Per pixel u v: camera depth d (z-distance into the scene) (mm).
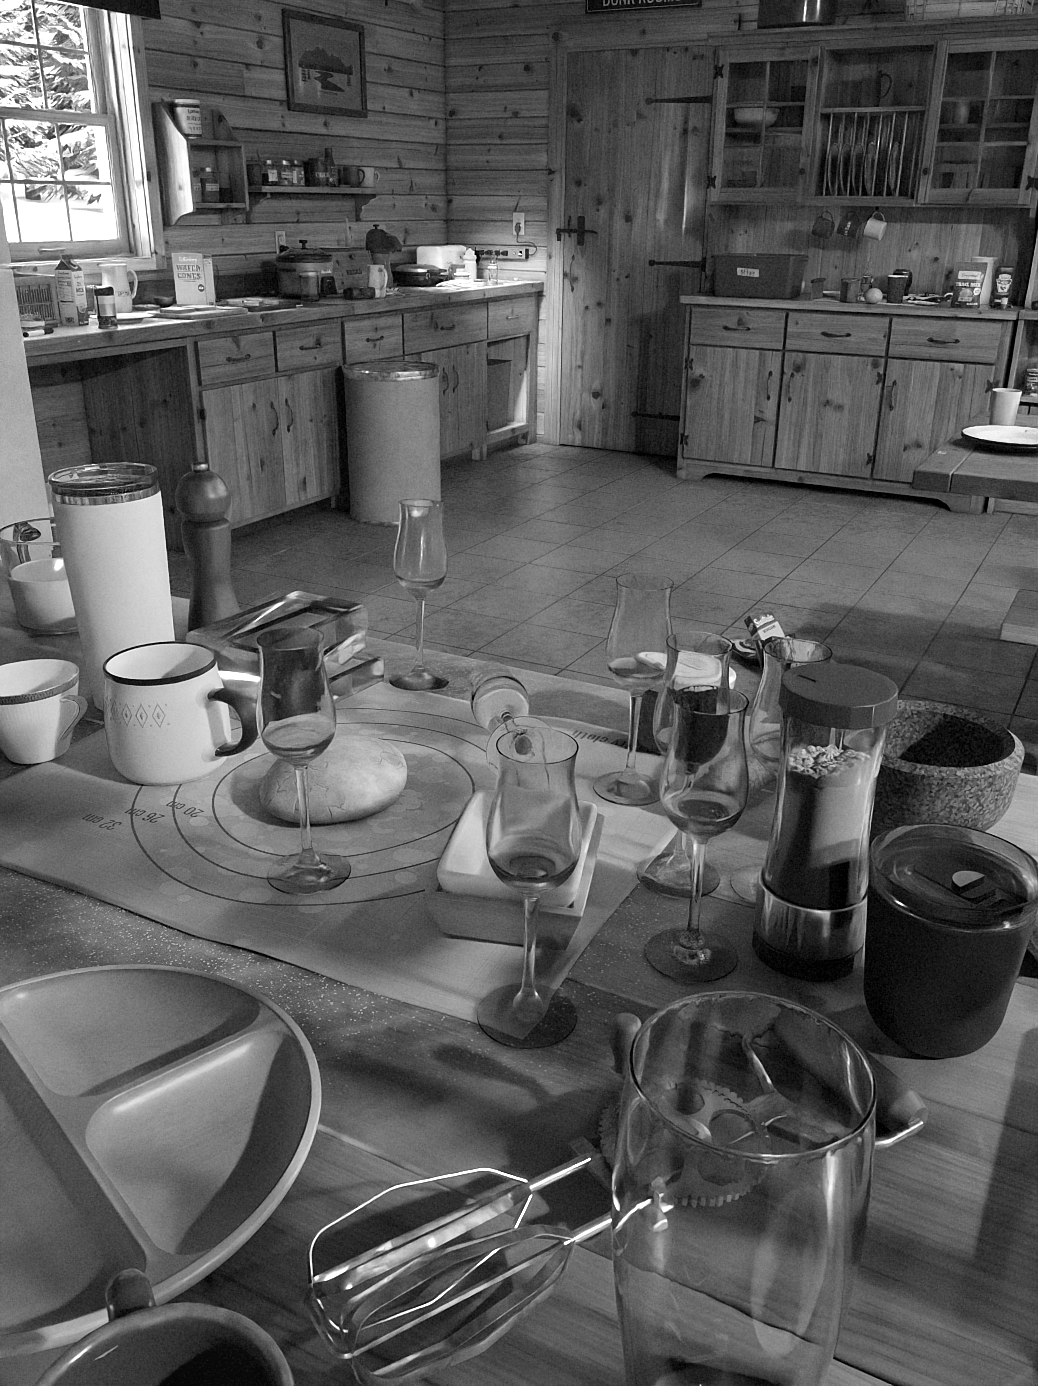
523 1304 487
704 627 3939
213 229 5143
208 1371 374
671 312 6253
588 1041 640
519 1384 454
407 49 6096
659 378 6410
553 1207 534
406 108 6184
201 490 1131
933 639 3855
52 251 4557
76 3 4229
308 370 4969
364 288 5258
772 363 5593
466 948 716
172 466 4580
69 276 4038
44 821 857
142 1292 383
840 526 5183
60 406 4595
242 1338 363
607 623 3968
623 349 6452
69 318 4096
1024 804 897
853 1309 486
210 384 4477
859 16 5384
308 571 4490
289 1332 474
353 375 4929
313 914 746
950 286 5570
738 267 5556
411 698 1074
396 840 834
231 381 4574
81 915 747
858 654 3717
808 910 672
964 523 5251
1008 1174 554
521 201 6464
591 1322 480
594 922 744
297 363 4866
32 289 3954
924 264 5591
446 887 705
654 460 6465
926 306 5214
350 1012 661
